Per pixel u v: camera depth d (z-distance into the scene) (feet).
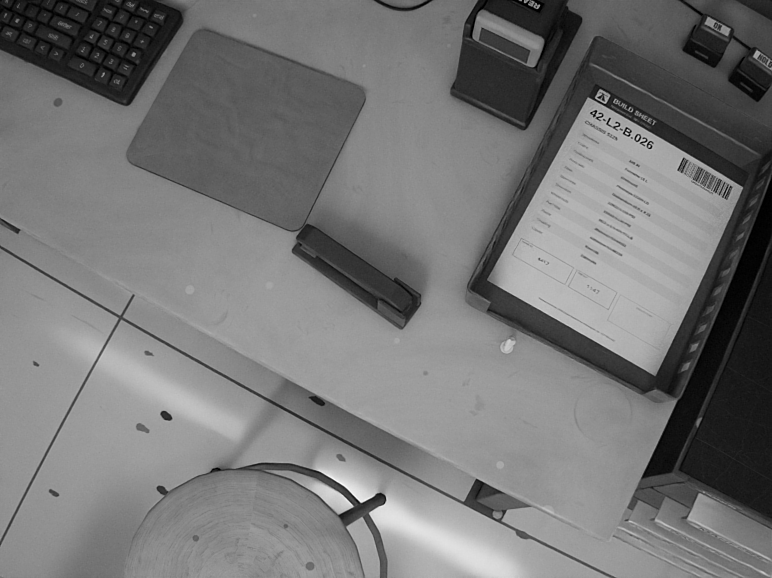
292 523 4.204
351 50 3.768
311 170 3.643
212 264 3.579
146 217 3.620
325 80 3.725
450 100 3.718
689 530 3.902
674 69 3.753
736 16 3.814
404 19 3.798
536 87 3.312
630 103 3.704
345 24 3.794
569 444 3.429
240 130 3.681
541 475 3.405
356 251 3.587
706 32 3.556
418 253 3.585
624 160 3.648
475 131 3.690
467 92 3.617
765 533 3.453
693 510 3.479
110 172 3.662
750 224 3.391
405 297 3.384
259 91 3.716
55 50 3.712
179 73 3.737
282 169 3.645
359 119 3.702
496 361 3.496
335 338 3.517
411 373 3.488
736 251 3.584
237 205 3.614
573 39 3.780
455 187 3.640
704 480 3.394
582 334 3.503
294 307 3.542
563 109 3.627
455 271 3.569
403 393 3.473
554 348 3.475
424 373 3.488
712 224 3.592
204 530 4.197
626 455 3.418
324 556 4.172
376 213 3.619
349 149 3.675
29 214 3.627
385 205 3.625
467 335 3.517
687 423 3.553
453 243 3.592
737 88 3.737
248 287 3.559
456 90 3.660
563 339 3.499
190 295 3.554
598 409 3.456
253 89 3.718
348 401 3.467
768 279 3.559
